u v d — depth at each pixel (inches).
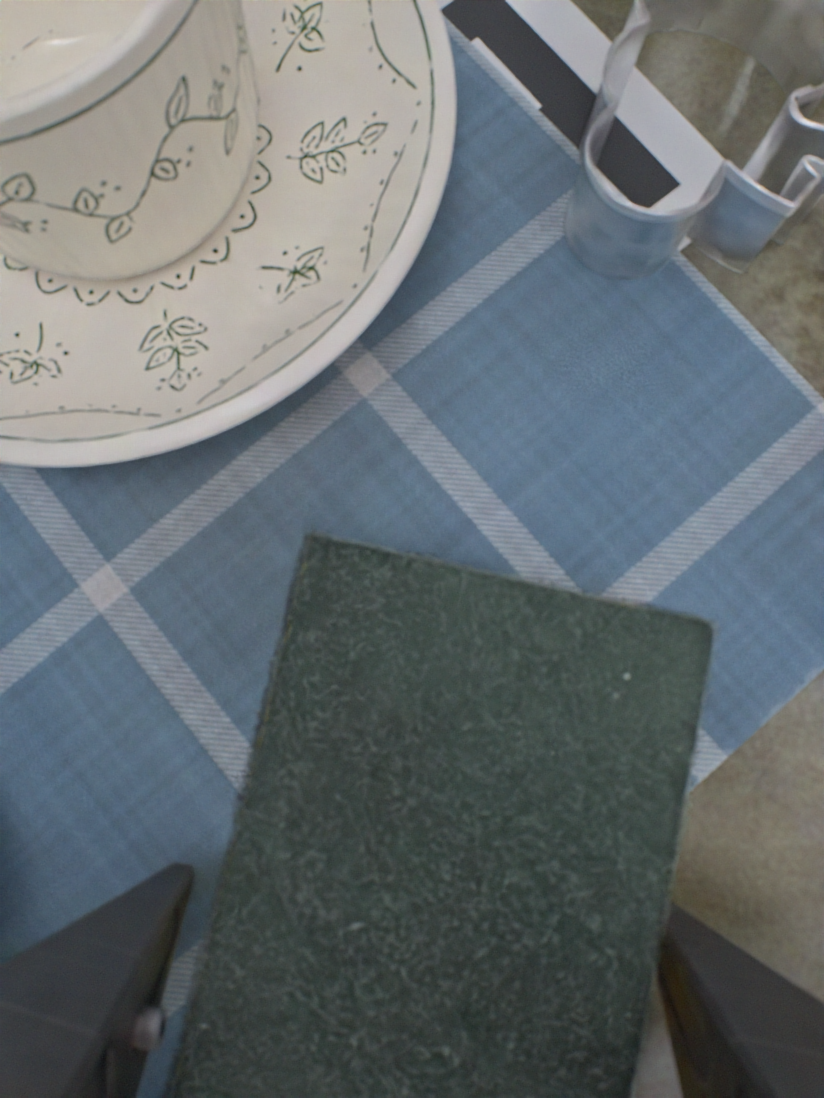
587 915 4.94
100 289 6.85
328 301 6.26
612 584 6.58
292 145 7.00
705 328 6.90
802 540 6.59
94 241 5.76
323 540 5.30
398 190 6.30
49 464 5.88
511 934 4.93
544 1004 4.86
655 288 6.97
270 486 6.79
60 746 6.51
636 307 6.95
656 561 6.60
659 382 6.83
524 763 5.08
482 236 7.09
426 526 6.70
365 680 5.19
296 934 4.96
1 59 6.60
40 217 5.33
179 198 5.77
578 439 6.78
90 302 6.83
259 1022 4.89
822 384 6.91
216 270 6.85
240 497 6.79
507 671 5.18
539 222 7.10
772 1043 4.19
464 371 6.90
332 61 6.95
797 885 6.28
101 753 6.49
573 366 6.88
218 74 5.26
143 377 6.53
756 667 6.44
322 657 5.23
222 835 6.36
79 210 5.34
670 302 6.94
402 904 4.98
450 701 5.15
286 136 7.02
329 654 5.23
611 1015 4.84
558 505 6.69
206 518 6.77
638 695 5.13
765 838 6.34
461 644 5.21
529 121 7.25
